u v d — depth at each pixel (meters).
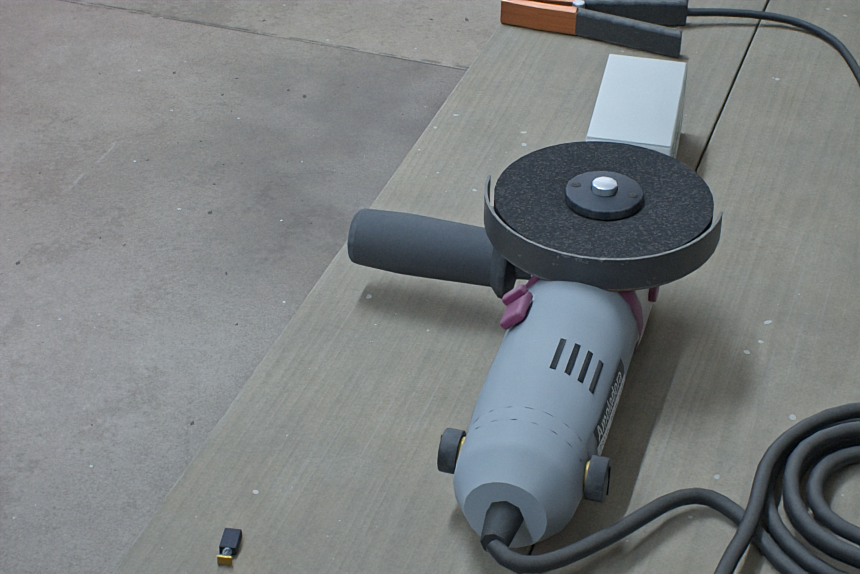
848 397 0.929
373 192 2.819
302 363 0.943
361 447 0.887
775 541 0.836
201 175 2.851
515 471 0.794
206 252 2.667
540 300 0.891
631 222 0.920
